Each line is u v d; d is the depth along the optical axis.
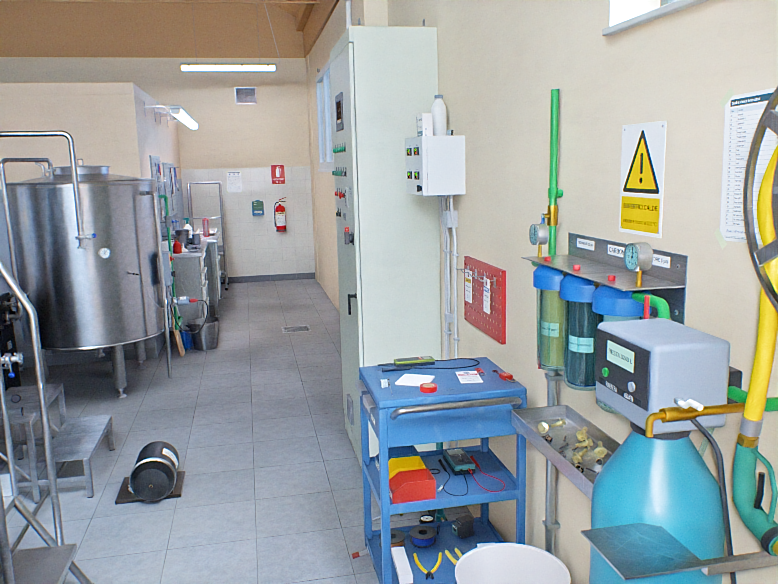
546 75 2.325
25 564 2.700
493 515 3.146
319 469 4.027
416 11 3.930
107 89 6.049
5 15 9.417
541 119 2.385
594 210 2.061
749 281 1.439
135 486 3.574
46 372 5.664
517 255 2.674
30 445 3.640
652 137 1.741
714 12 1.493
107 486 3.880
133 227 5.265
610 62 1.922
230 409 5.069
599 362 1.470
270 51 10.160
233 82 10.134
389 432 2.450
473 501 2.563
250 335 7.293
